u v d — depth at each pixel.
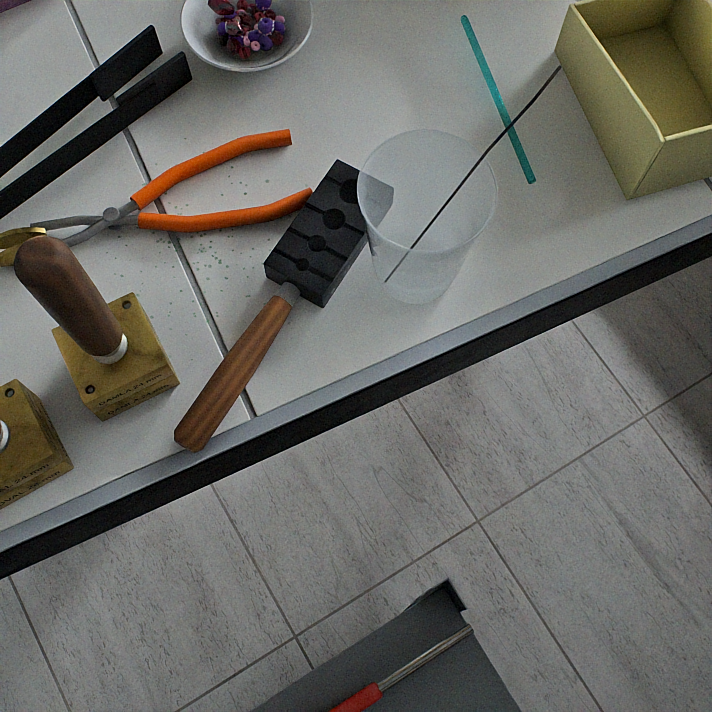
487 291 0.508
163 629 1.150
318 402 0.483
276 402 0.482
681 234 0.522
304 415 0.481
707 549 1.192
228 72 0.563
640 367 1.288
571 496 1.217
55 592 1.167
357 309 0.503
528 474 1.228
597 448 1.243
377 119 0.551
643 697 1.123
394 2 0.585
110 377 0.449
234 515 1.205
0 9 0.577
